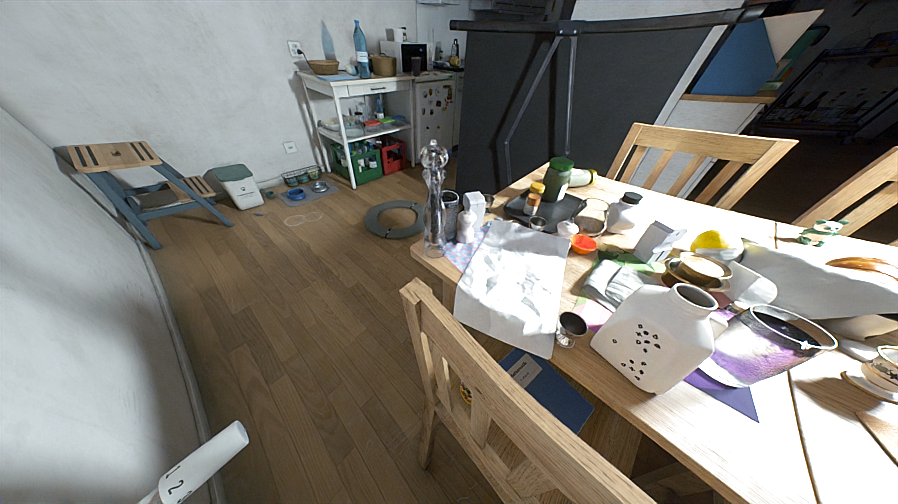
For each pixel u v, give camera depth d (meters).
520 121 1.728
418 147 2.761
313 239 1.855
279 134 2.296
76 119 1.653
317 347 1.240
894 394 0.488
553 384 0.716
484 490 0.895
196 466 0.432
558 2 3.603
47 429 0.546
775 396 0.469
